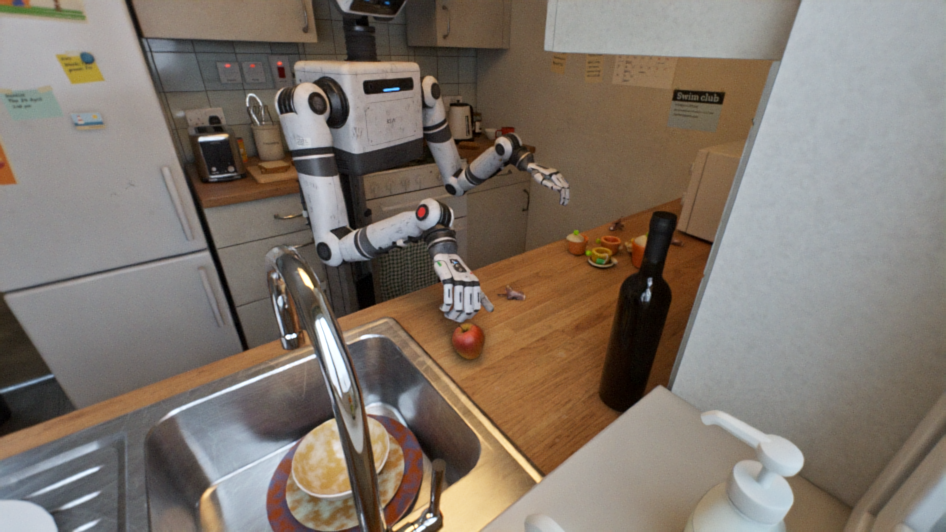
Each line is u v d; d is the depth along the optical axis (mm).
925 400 311
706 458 411
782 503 243
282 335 446
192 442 657
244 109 1926
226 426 685
